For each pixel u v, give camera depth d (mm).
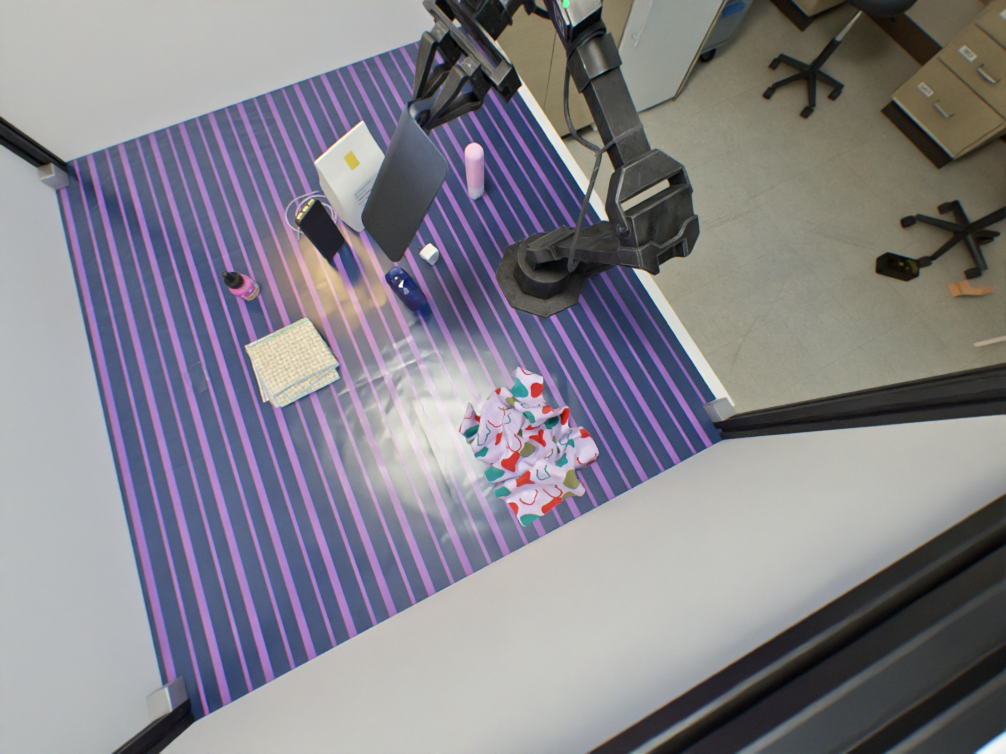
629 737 162
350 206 797
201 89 917
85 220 883
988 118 1686
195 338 808
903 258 1755
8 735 457
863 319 1733
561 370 794
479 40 414
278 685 605
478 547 704
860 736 143
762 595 267
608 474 739
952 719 137
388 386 783
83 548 623
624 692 242
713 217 1871
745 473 515
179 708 617
